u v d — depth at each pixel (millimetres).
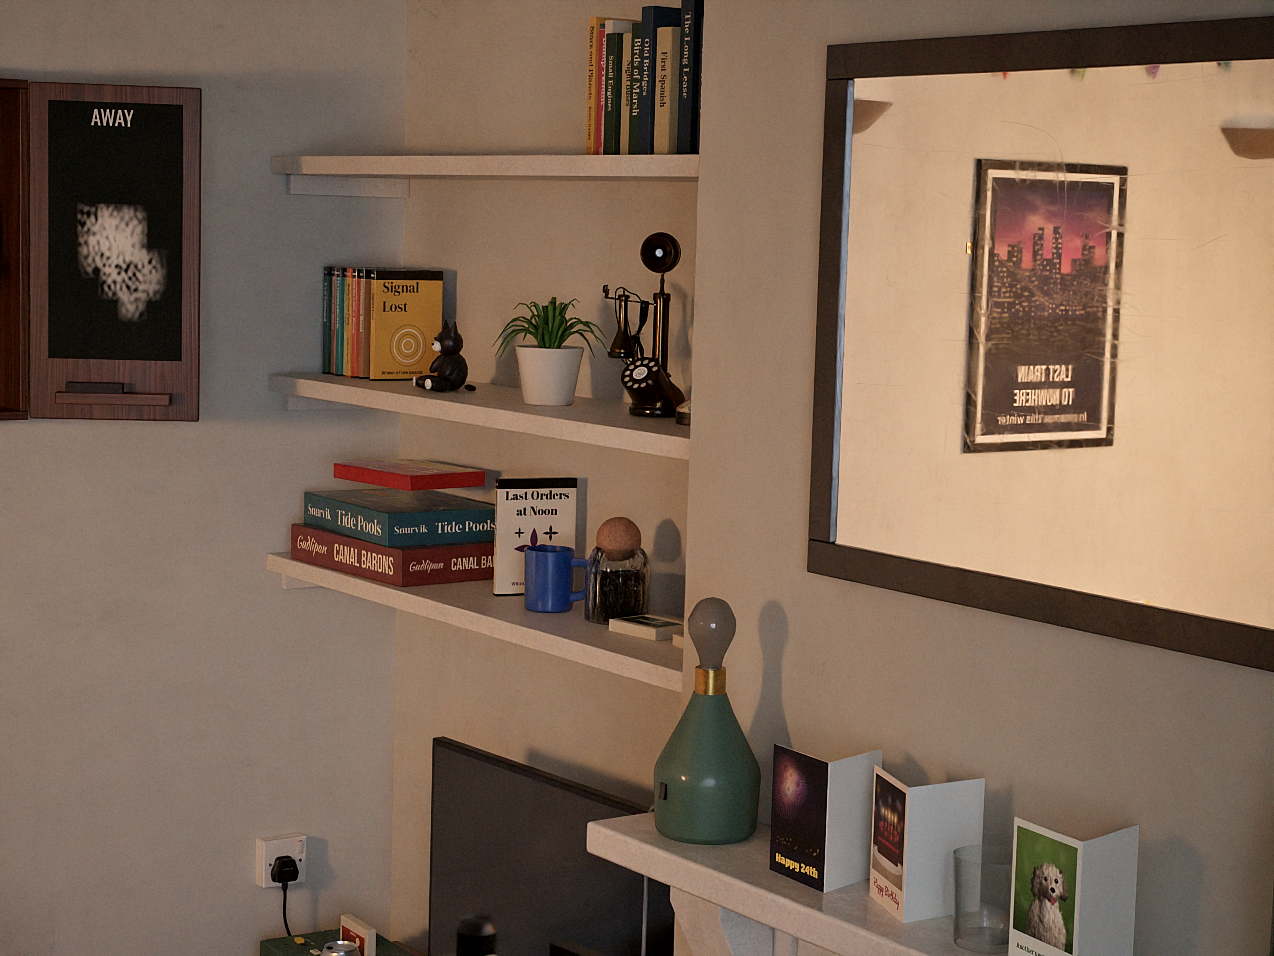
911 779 2716
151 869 4137
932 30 2638
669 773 2829
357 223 4240
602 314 3801
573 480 3828
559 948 3574
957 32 2606
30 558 3945
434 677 4274
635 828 2892
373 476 3991
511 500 3792
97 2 3912
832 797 2634
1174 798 2398
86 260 3787
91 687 4034
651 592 3724
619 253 3756
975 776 2631
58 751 4012
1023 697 2565
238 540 4168
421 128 4231
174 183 3788
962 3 2598
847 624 2795
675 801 2824
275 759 4259
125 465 4027
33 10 3850
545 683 3980
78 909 4064
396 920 4421
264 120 4112
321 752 4313
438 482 3957
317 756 4309
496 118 4031
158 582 4086
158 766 4124
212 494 4129
